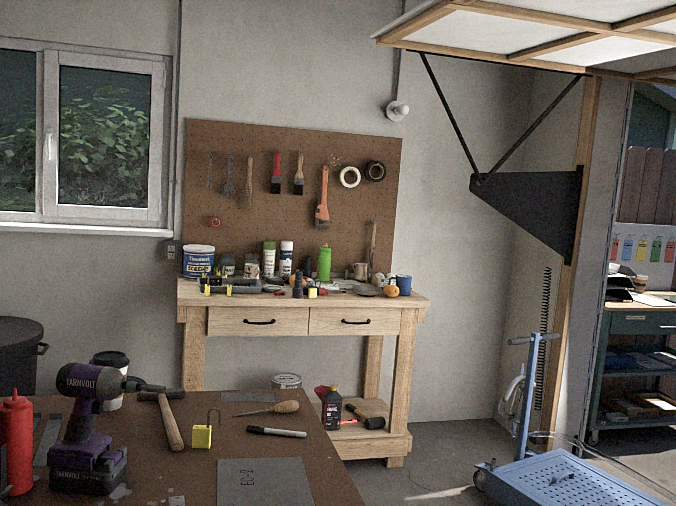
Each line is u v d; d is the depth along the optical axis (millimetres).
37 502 1005
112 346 3017
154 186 2952
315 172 3134
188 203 2982
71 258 2897
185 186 2965
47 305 2901
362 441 2900
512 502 2554
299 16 3009
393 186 3266
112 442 1234
